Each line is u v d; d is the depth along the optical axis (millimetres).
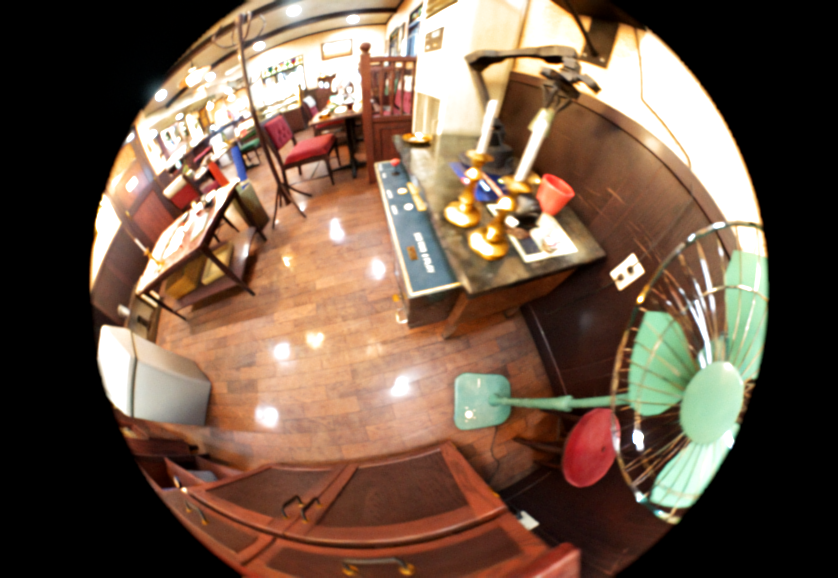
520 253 407
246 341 777
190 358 593
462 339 942
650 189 241
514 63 419
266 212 1195
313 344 846
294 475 380
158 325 545
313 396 725
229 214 1282
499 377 818
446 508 217
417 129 1076
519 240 427
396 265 547
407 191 612
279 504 174
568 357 721
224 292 887
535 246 425
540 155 605
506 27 231
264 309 888
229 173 1861
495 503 189
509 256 398
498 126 490
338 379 785
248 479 238
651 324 122
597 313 549
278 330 847
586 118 327
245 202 911
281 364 766
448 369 865
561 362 769
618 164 312
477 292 349
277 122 889
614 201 380
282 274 1012
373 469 481
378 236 1212
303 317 905
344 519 183
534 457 649
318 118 993
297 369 772
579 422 425
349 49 1805
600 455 309
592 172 419
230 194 623
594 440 343
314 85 2367
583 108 312
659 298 289
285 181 1254
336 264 1082
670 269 241
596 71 165
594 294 554
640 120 157
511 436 714
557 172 564
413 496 285
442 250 495
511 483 580
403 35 1091
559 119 429
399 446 670
